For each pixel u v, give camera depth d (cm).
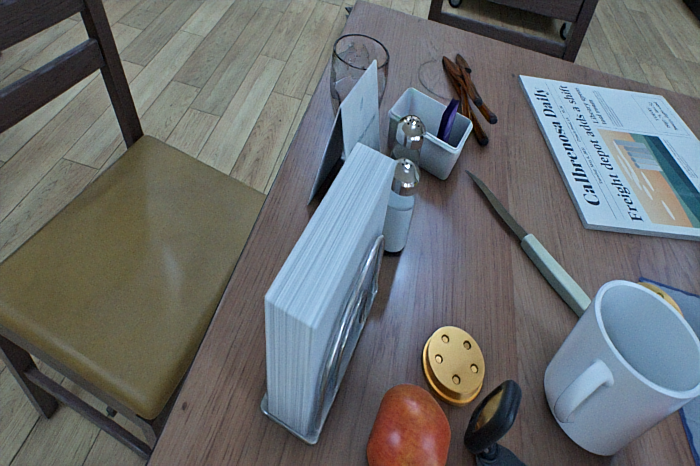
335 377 34.2
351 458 32.6
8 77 175.5
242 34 222.7
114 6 221.5
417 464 27.6
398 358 38.2
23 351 85.9
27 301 68.4
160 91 184.3
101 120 168.0
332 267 26.5
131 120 94.2
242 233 82.8
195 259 77.7
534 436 35.6
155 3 229.5
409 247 46.2
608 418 32.1
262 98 191.4
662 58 277.8
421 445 27.7
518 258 47.5
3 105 69.9
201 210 84.8
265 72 204.3
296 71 208.5
